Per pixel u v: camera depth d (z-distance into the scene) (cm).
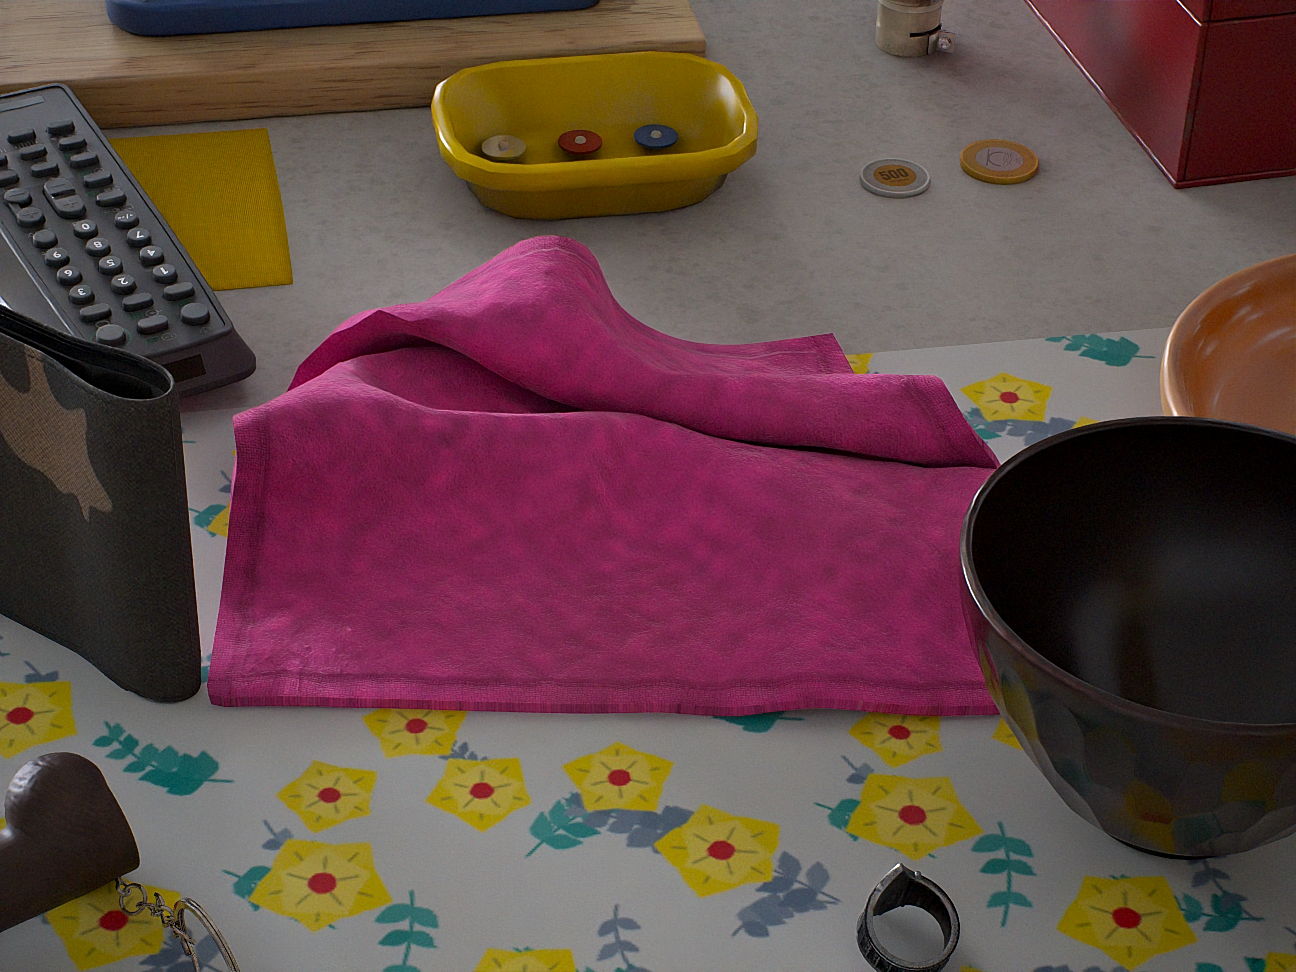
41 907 64.7
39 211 86.1
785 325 87.3
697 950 65.7
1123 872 68.2
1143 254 91.2
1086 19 99.9
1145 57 95.4
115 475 67.9
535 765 70.7
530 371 79.5
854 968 65.4
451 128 91.1
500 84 94.7
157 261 84.6
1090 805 65.7
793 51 101.7
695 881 67.5
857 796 70.1
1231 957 66.0
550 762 70.8
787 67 100.7
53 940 65.4
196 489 79.5
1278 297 85.6
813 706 72.1
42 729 71.2
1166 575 71.9
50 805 64.3
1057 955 65.9
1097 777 64.0
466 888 67.1
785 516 76.3
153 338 81.7
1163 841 66.1
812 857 68.3
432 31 97.9
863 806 69.8
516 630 74.3
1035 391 84.6
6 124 90.4
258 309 87.1
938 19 101.3
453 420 75.7
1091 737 62.9
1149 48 95.0
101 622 71.7
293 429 75.1
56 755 65.2
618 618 74.8
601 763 70.8
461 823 68.9
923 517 76.8
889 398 78.4
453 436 75.7
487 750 71.1
